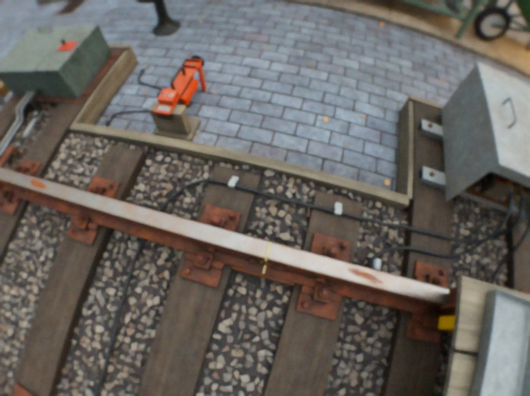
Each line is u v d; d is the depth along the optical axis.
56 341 0.976
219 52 1.723
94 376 0.983
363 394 0.952
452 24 1.862
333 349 0.965
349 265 0.896
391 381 0.915
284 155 1.424
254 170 1.244
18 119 1.412
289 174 1.212
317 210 1.145
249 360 0.973
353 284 0.902
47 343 0.972
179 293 1.043
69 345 1.015
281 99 1.557
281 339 0.982
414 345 0.955
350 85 1.600
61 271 1.076
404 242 1.149
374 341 1.012
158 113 1.281
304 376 0.936
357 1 1.921
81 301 1.059
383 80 1.621
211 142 1.460
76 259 1.093
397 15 1.861
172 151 1.302
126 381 0.980
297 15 1.880
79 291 1.047
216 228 0.948
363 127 1.485
